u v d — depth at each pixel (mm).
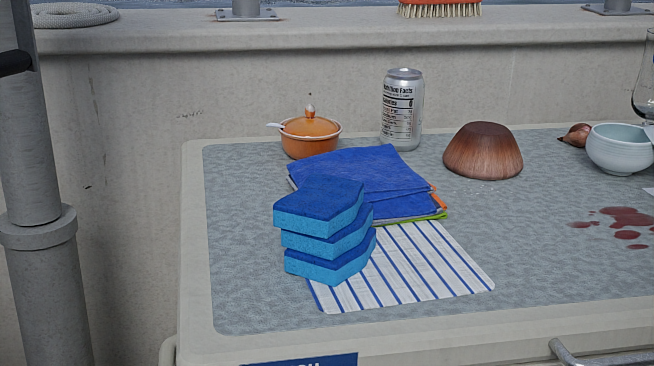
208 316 662
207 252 776
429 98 1293
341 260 708
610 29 1275
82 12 1173
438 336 645
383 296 697
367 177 883
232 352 613
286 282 719
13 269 1028
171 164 1248
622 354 702
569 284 728
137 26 1143
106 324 1358
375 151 959
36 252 1009
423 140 1126
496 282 728
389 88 1037
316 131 1000
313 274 716
